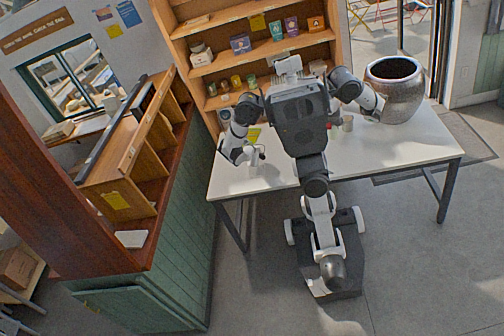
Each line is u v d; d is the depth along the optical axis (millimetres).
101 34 2276
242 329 1872
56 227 1134
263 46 2246
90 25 2220
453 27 2411
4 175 976
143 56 2428
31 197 1038
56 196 1033
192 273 1886
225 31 2312
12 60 2347
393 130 1853
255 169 1925
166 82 2066
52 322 2244
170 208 1801
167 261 1624
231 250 2363
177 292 1645
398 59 1830
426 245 1950
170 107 2186
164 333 1976
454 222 2008
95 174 1444
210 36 2333
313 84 1169
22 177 981
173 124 2287
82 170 1451
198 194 2286
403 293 1765
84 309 2278
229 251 2361
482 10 2218
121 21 2220
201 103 2405
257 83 2513
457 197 2147
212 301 2076
